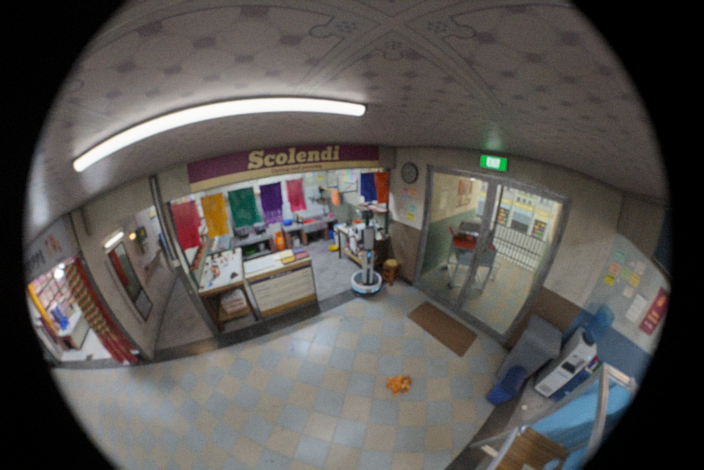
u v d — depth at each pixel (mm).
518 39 74
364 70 327
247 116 600
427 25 133
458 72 260
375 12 122
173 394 1049
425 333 2290
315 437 1089
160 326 1964
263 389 1538
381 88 444
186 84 202
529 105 265
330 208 5474
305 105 513
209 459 527
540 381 933
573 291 900
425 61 250
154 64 84
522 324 1505
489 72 210
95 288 679
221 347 1972
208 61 164
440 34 147
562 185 919
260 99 425
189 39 85
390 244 3562
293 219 4919
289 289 2651
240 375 1646
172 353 1601
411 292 3141
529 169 1212
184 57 118
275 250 4519
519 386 894
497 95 302
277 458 806
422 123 900
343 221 4977
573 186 804
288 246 4687
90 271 621
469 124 713
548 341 893
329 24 152
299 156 2035
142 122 230
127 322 1122
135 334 1201
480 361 1675
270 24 128
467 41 141
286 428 1145
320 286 3396
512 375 1037
